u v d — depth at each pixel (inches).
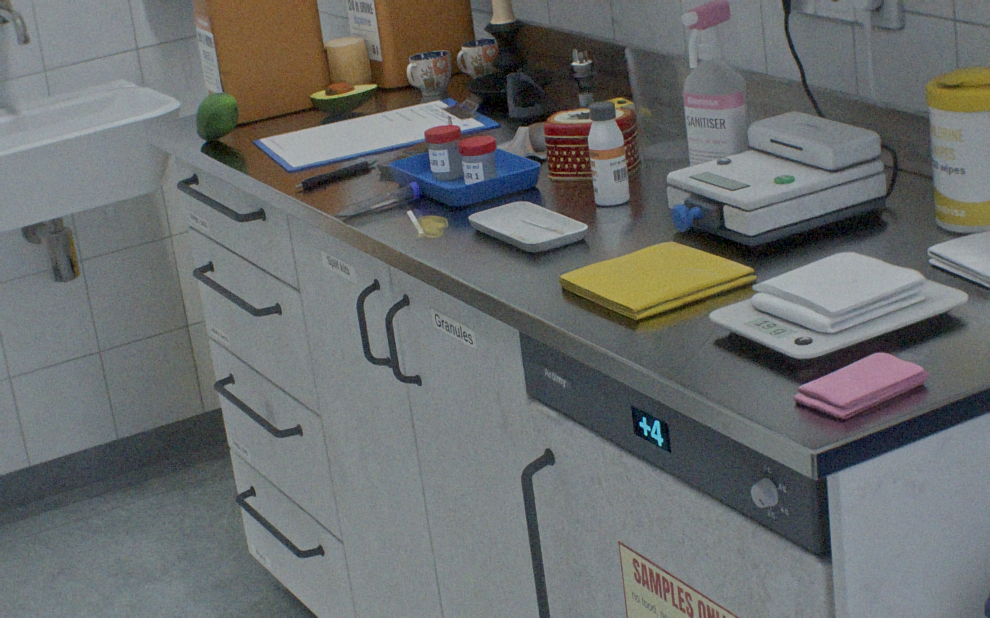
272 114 121.89
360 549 113.71
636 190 96.31
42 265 152.62
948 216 83.76
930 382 68.70
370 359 100.45
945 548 69.02
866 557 67.16
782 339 72.63
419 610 107.52
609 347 76.17
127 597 140.27
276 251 112.72
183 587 140.78
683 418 74.18
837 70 97.42
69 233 145.01
